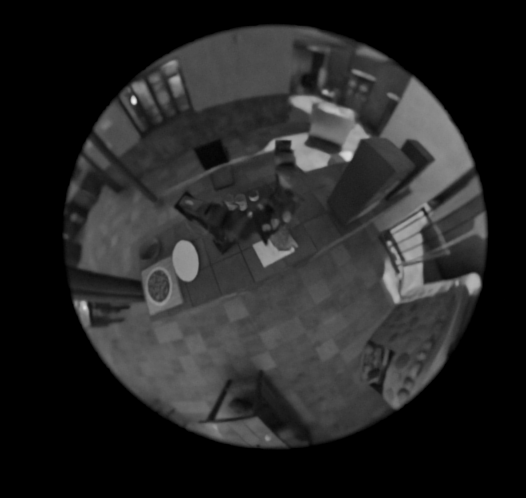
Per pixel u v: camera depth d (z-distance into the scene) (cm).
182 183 233.3
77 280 25.1
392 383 62.6
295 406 105.7
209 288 80.9
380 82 206.9
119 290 56.5
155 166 248.2
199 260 87.1
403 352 79.4
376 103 279.8
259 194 106.7
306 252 91.0
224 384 118.0
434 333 63.5
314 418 93.1
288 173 42.4
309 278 177.0
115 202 222.8
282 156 44.4
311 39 134.8
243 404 84.8
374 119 331.8
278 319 157.6
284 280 175.7
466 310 48.3
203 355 133.1
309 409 102.1
